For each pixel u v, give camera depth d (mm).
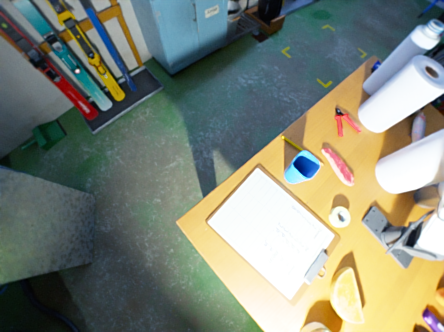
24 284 986
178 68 1473
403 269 465
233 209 498
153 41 1312
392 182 503
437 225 297
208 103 1507
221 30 1459
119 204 1221
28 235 688
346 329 415
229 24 1560
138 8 1125
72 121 1405
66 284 1040
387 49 1901
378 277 458
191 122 1443
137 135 1388
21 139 1301
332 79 1670
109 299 1034
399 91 457
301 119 603
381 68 572
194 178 1304
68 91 1144
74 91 1173
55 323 963
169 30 1158
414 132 587
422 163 403
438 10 2331
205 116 1466
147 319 1014
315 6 2072
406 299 440
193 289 1084
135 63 1575
